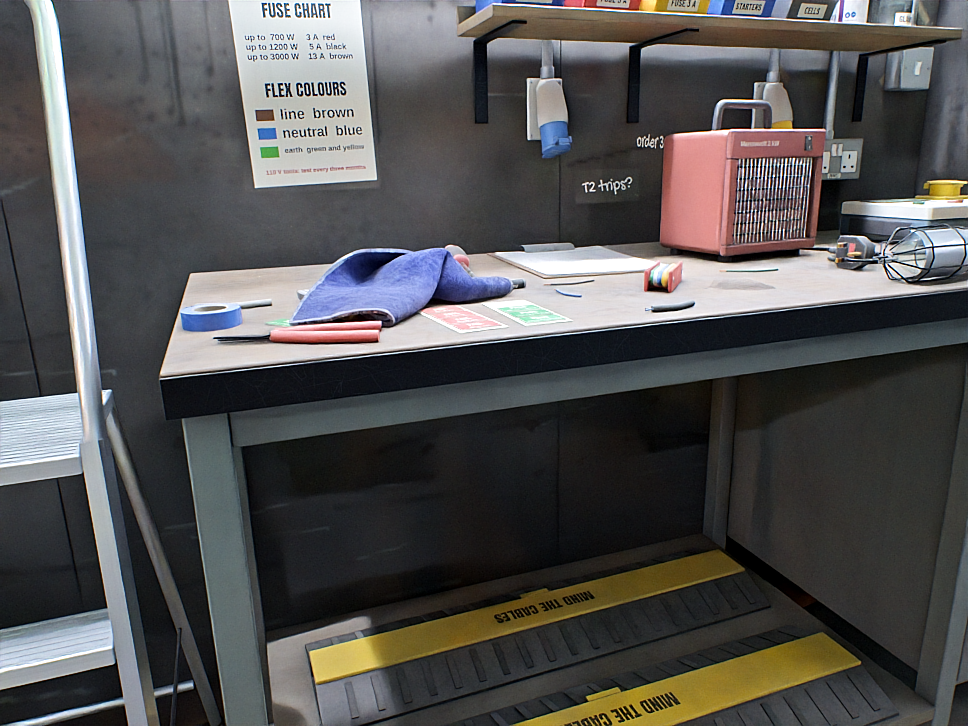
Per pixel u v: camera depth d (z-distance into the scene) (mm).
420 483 1447
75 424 833
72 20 1062
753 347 858
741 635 1351
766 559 1577
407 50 1235
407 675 1225
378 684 1204
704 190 1168
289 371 635
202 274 1183
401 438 1408
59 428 820
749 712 1119
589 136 1389
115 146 1119
